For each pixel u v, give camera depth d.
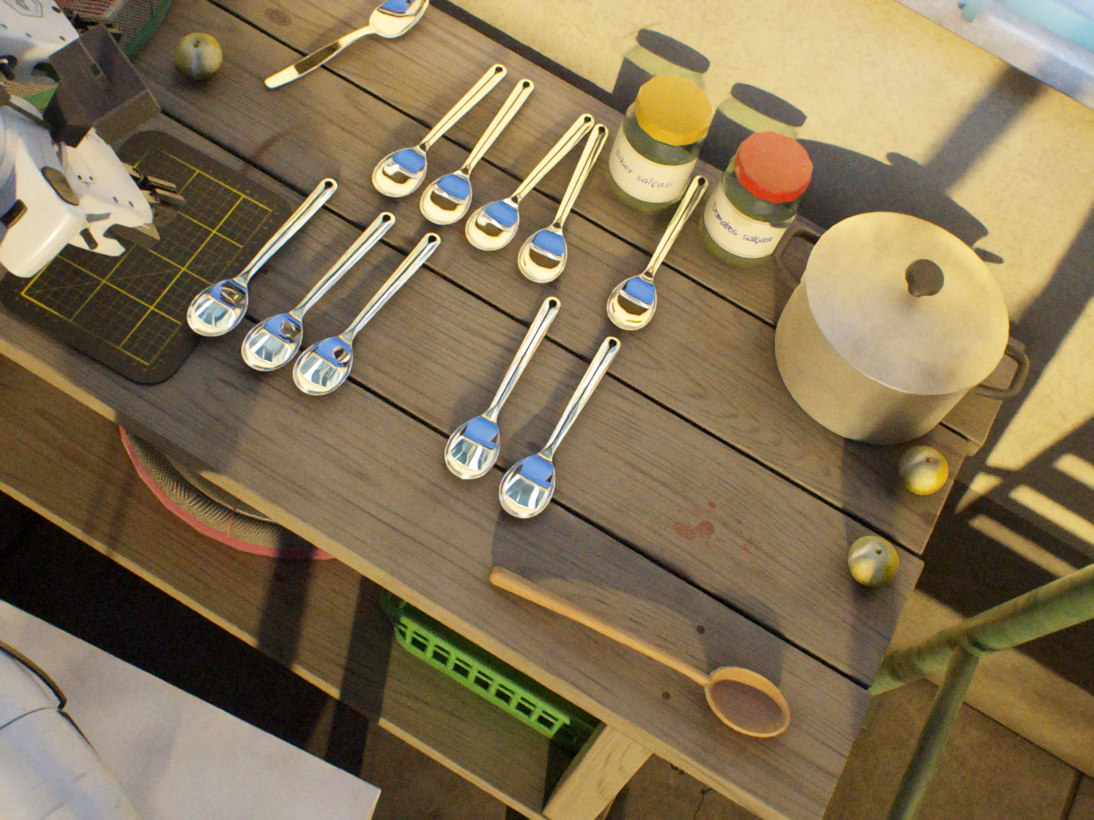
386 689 1.666
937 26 1.307
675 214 1.485
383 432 1.309
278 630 1.674
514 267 1.424
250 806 1.321
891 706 2.097
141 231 1.122
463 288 1.407
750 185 1.384
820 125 1.458
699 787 1.982
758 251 1.450
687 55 1.476
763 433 1.389
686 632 1.274
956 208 1.451
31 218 0.992
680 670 1.235
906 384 1.307
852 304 1.327
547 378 1.371
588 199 1.483
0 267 1.312
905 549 1.367
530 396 1.358
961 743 2.091
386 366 1.343
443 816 1.895
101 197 1.069
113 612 1.937
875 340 1.314
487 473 1.310
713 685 1.242
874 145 1.443
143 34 1.453
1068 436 1.612
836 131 1.454
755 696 1.252
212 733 1.345
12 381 1.756
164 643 1.931
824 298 1.331
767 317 1.457
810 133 1.472
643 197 1.462
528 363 1.375
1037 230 1.422
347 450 1.293
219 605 1.674
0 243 1.000
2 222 0.995
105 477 1.721
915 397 1.321
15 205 0.991
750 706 1.248
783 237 1.382
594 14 1.496
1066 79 1.235
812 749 1.245
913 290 1.319
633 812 1.948
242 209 1.389
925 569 1.929
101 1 1.464
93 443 1.739
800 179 1.391
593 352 1.395
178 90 1.446
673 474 1.348
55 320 1.294
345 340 1.333
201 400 1.288
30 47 1.207
